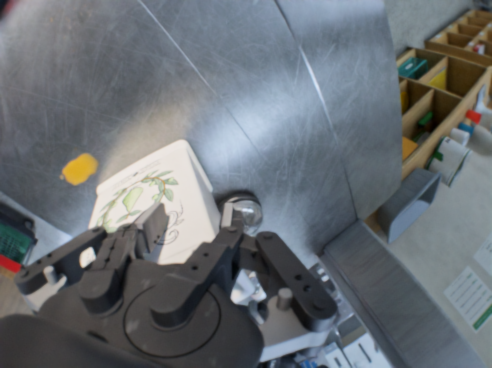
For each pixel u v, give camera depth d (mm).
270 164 336
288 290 69
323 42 243
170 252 136
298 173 370
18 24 103
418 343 308
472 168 934
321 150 358
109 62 175
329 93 295
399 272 426
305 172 375
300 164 359
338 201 472
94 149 221
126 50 176
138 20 162
